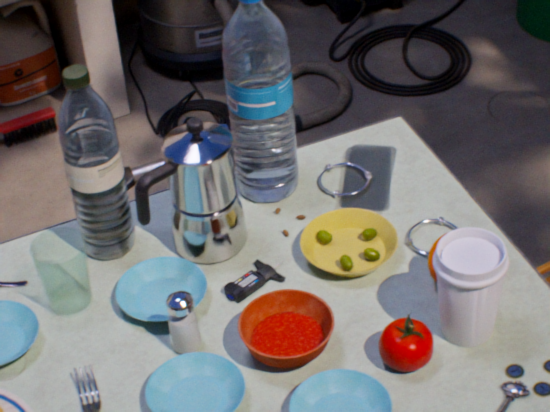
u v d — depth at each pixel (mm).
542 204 2790
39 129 3125
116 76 3098
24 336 1546
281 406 1432
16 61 3181
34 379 1494
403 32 3364
